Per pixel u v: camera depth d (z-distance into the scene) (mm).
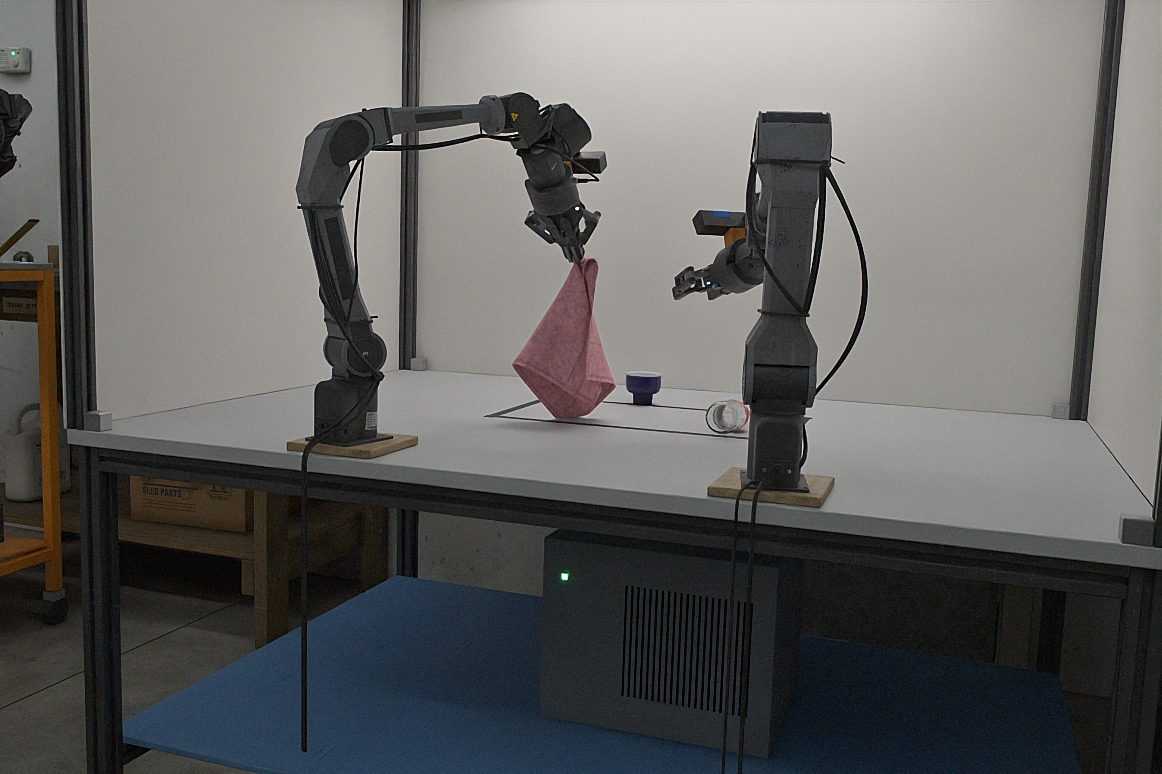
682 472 1389
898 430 1801
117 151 1618
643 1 2218
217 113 1824
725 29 2166
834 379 2164
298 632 2118
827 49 2102
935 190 2061
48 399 2681
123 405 1668
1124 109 1796
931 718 1810
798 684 1937
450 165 2407
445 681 1900
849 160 2110
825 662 2048
